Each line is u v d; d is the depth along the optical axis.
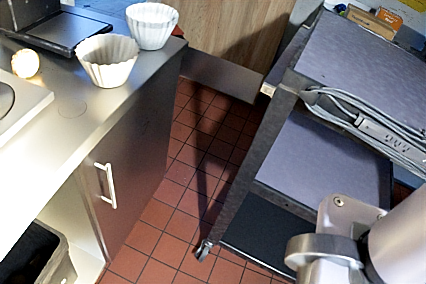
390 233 0.086
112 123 0.612
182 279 1.238
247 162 0.791
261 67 1.923
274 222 1.317
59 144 0.512
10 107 0.499
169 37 0.862
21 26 0.684
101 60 0.680
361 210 0.120
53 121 0.546
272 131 0.682
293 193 0.849
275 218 1.333
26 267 0.971
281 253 1.216
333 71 0.622
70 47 0.668
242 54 1.906
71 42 0.685
